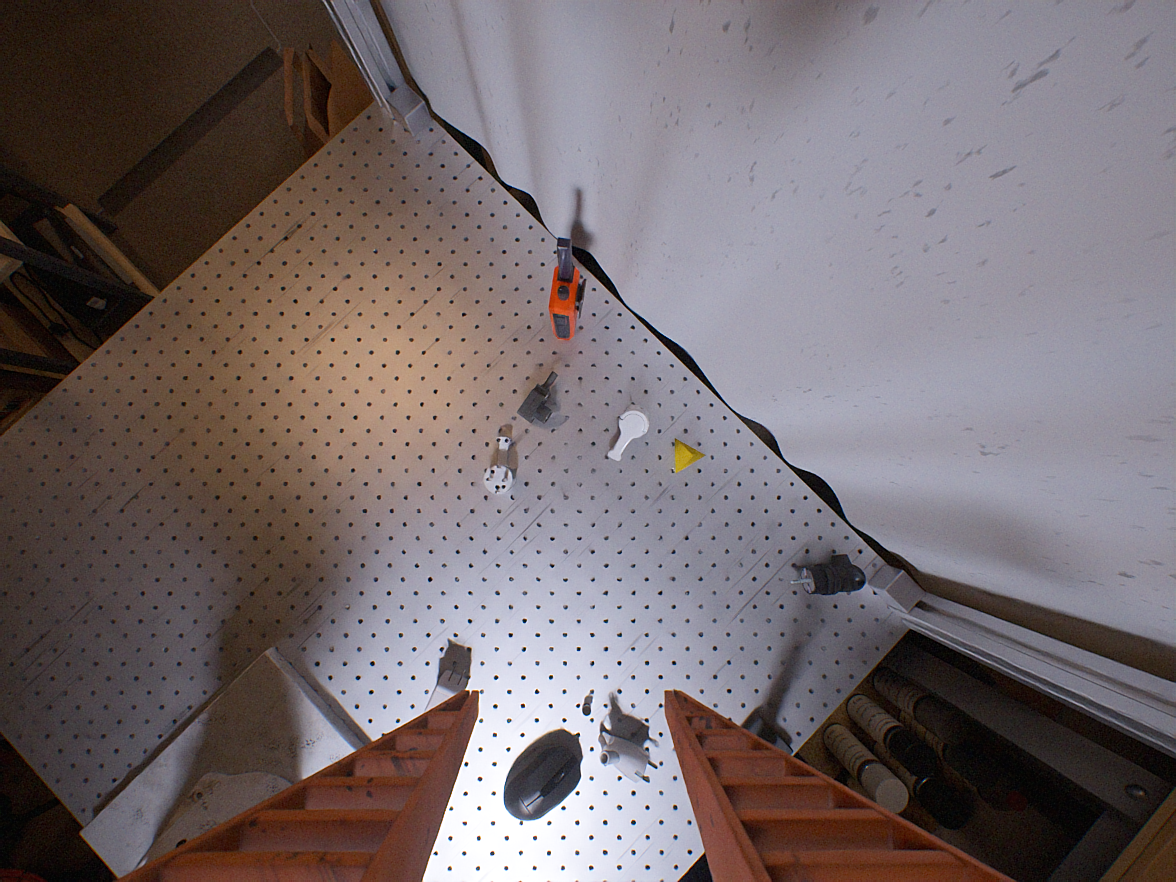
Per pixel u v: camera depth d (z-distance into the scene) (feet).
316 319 2.039
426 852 0.240
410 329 2.038
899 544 1.806
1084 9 0.467
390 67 1.909
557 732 1.915
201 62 4.603
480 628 1.944
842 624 1.956
